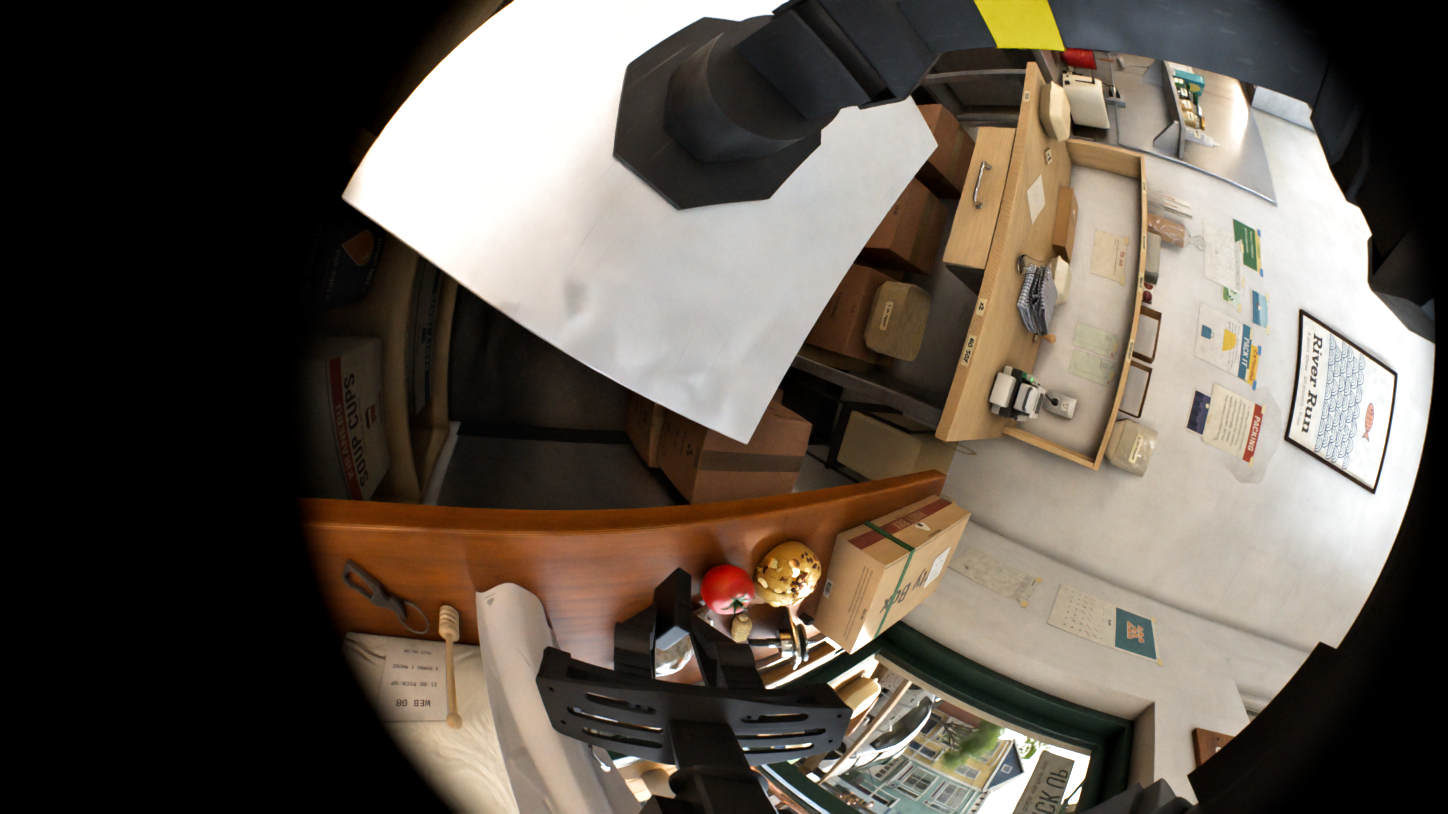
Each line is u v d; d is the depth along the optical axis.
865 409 1.213
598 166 0.154
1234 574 0.636
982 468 1.344
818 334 1.218
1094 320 1.116
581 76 0.093
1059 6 0.052
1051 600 0.837
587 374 0.885
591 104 0.117
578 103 0.107
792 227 0.320
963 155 1.139
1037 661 0.563
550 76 0.073
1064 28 0.063
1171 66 0.610
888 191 0.397
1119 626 0.692
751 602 0.389
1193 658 0.465
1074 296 1.161
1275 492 0.571
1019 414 0.975
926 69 0.125
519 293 0.143
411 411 0.231
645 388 0.261
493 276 0.118
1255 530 0.611
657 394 0.272
